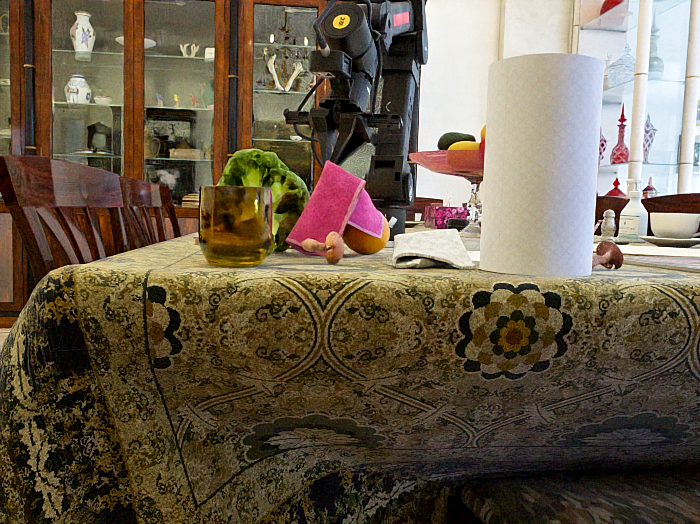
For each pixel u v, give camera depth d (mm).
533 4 4593
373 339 579
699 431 725
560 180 657
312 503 738
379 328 576
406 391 629
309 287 568
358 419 659
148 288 552
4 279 4033
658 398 666
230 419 651
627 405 673
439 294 578
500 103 682
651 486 833
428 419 669
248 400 624
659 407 679
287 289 565
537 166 659
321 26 847
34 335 539
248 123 4096
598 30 4537
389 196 1108
